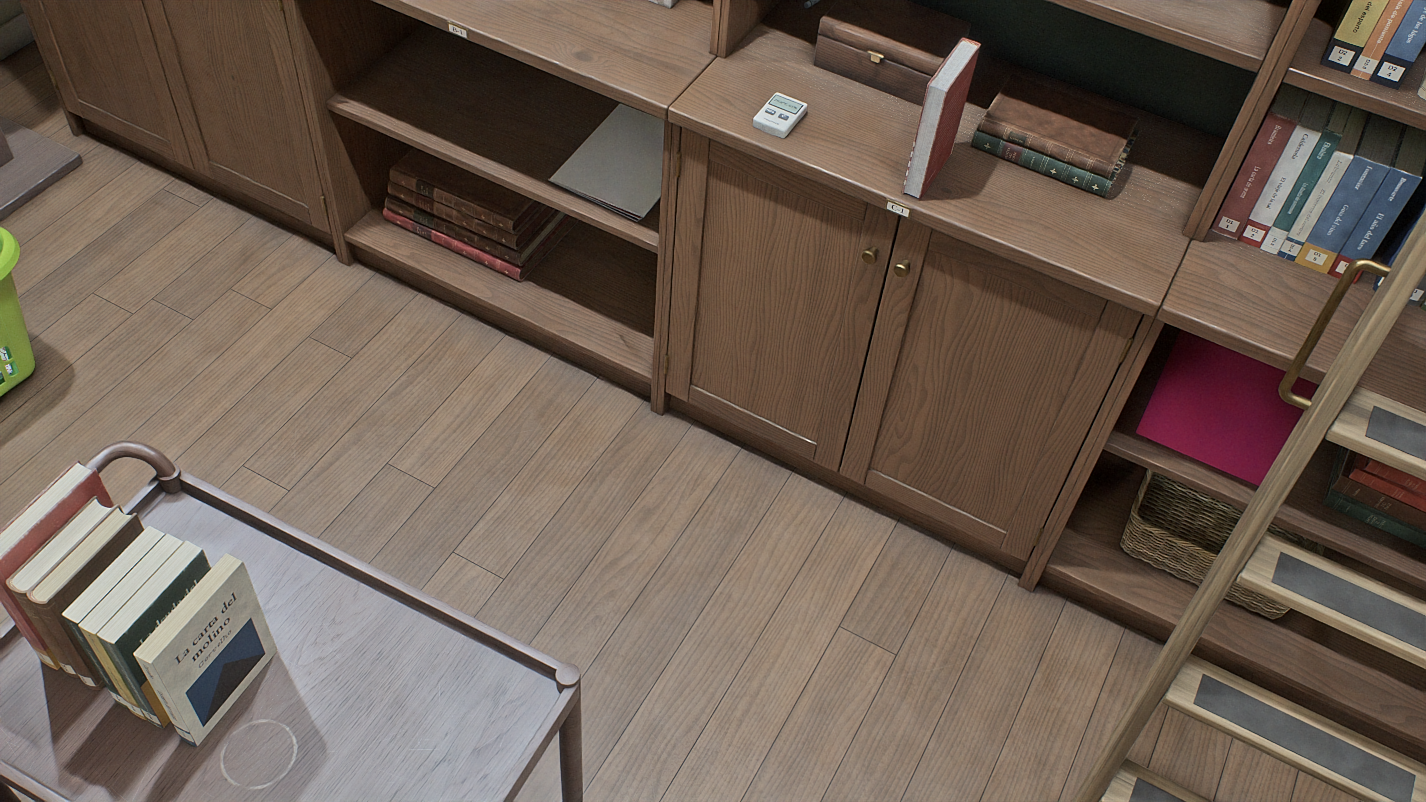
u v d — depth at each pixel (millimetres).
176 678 1392
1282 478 1608
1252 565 1705
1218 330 1880
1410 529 2097
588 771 2242
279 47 2564
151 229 3022
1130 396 2279
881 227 2094
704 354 2554
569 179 2530
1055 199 2039
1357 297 1939
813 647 2427
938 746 2315
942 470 2431
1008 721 2355
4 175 3062
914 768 2285
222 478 2586
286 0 2458
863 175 2047
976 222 1992
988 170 2074
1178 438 2223
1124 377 2052
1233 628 2396
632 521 2583
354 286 2947
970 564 2569
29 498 2526
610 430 2727
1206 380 2314
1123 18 1821
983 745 2322
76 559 1415
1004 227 1989
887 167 2063
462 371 2805
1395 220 2059
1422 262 1409
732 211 2248
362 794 1466
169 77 2828
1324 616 1670
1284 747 1808
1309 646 2382
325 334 2848
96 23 2839
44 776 1456
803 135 2101
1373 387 1822
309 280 2950
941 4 2262
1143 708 1884
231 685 1505
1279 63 1750
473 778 1486
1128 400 2273
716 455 2703
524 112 2677
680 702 2337
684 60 2211
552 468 2654
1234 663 2425
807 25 2301
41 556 1420
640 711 2321
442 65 2760
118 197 3083
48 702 1512
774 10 2324
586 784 2227
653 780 2239
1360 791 1775
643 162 2577
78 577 1407
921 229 2055
